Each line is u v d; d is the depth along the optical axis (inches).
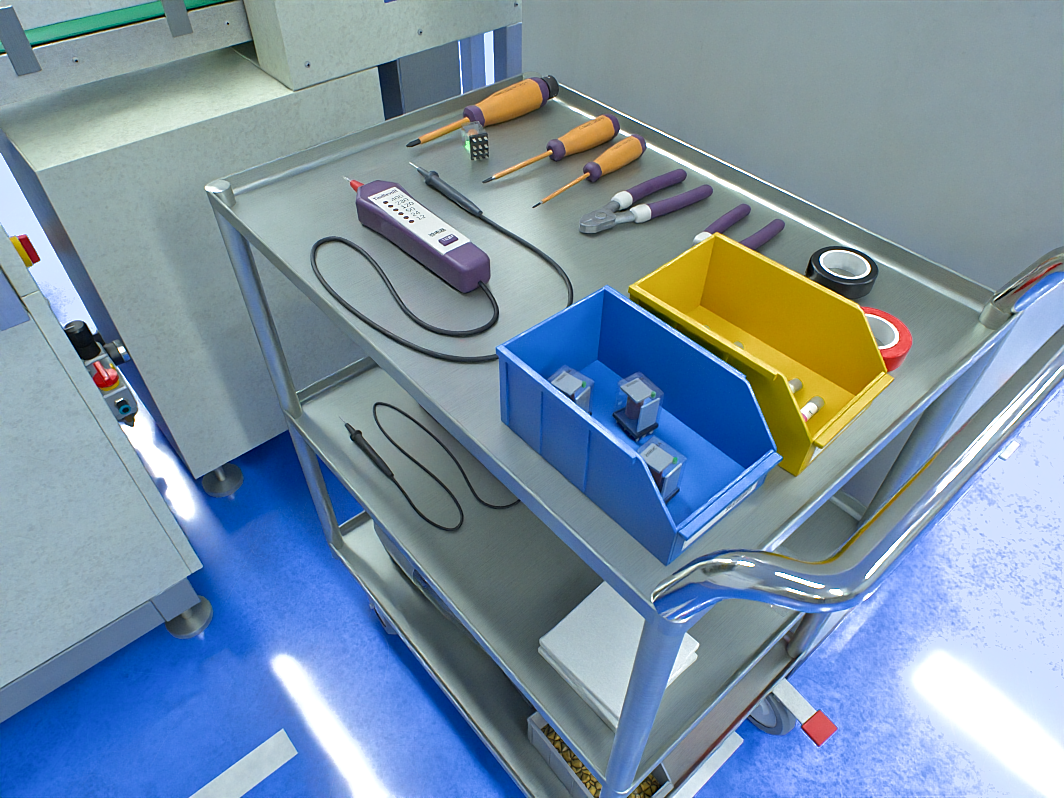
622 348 21.87
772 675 41.92
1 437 33.82
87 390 35.35
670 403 21.35
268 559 55.19
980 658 50.21
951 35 23.32
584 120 35.02
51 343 32.94
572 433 18.60
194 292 46.72
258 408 55.65
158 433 63.81
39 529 37.87
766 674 41.96
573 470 19.52
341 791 44.14
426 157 32.42
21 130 40.17
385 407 39.08
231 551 55.65
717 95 31.02
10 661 41.39
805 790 44.37
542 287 25.99
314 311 54.03
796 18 26.87
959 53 23.38
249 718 47.08
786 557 14.02
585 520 19.13
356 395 39.68
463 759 45.45
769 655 42.75
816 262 25.96
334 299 25.43
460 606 31.09
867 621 52.05
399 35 46.10
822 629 43.30
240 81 44.78
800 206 28.90
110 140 39.45
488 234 28.27
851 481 35.59
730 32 29.17
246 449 57.17
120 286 43.32
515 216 29.16
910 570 54.93
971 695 48.45
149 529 42.77
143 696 48.01
